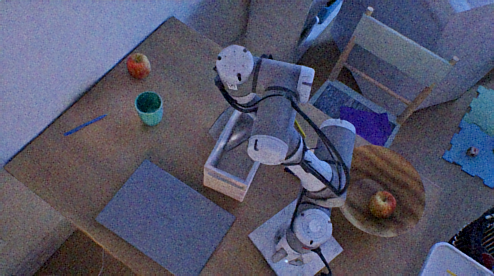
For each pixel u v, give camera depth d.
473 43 1.725
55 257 1.742
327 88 1.734
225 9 1.830
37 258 1.647
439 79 1.447
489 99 2.371
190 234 1.098
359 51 2.135
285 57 2.126
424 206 1.146
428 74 1.458
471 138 2.240
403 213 1.177
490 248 1.943
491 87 2.424
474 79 2.153
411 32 1.716
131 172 1.178
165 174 1.163
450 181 2.121
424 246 1.953
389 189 1.233
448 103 2.337
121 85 1.298
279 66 0.667
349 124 0.817
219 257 1.104
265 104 0.640
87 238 1.791
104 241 1.087
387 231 1.126
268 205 1.183
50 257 1.740
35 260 1.642
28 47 0.977
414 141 2.201
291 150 0.643
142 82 1.312
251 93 0.750
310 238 0.933
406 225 1.132
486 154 2.206
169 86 1.317
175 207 1.125
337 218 1.190
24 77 1.024
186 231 1.100
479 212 2.063
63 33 1.050
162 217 1.109
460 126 2.266
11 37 0.918
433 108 2.310
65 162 1.168
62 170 1.157
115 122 1.240
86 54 1.180
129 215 1.101
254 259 1.112
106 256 1.768
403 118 1.661
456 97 2.331
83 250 1.768
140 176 1.152
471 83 2.196
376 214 1.160
